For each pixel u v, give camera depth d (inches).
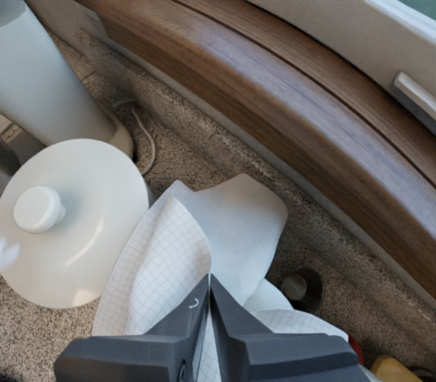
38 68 5.79
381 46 4.08
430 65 3.63
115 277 4.70
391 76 4.42
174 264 4.38
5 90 5.36
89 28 10.87
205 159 13.16
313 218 8.96
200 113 9.82
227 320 2.57
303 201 8.83
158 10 5.10
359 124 4.34
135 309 3.44
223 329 2.53
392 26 3.62
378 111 4.62
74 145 5.75
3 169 6.97
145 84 10.47
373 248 8.22
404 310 8.63
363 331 10.61
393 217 4.08
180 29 4.83
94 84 14.67
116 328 4.36
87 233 4.78
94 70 14.85
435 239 3.64
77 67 15.18
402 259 6.39
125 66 10.57
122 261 4.81
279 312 4.00
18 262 4.43
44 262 4.44
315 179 7.07
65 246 4.60
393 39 3.79
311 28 5.00
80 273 4.56
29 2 14.39
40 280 4.39
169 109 10.93
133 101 13.59
